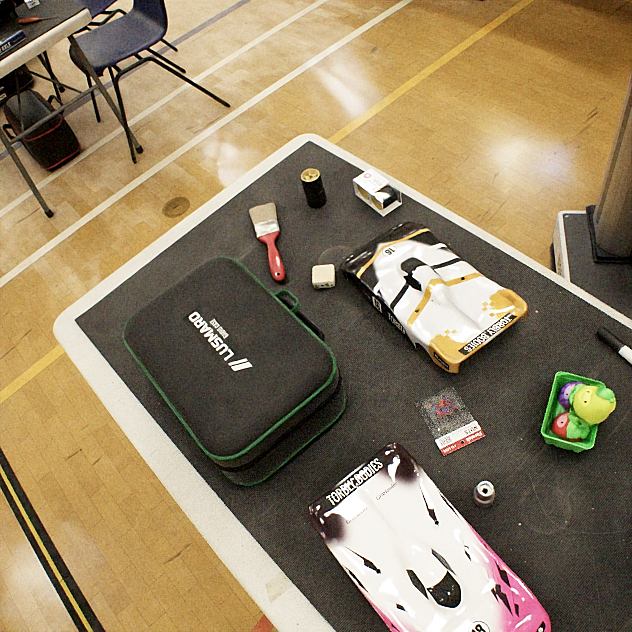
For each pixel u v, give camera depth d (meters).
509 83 2.512
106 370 1.095
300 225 1.208
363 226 1.174
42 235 2.514
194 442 0.970
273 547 0.848
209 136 2.683
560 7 2.800
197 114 2.806
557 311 0.982
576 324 0.961
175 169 2.590
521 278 1.034
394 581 0.747
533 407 0.894
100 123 2.937
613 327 0.944
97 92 3.127
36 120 2.995
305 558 0.830
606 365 0.909
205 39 3.231
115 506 1.727
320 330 0.979
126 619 1.528
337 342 1.030
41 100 2.721
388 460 0.832
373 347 1.011
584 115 2.313
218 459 0.802
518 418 0.889
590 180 2.107
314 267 1.109
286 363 0.850
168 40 3.313
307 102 2.692
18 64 2.001
